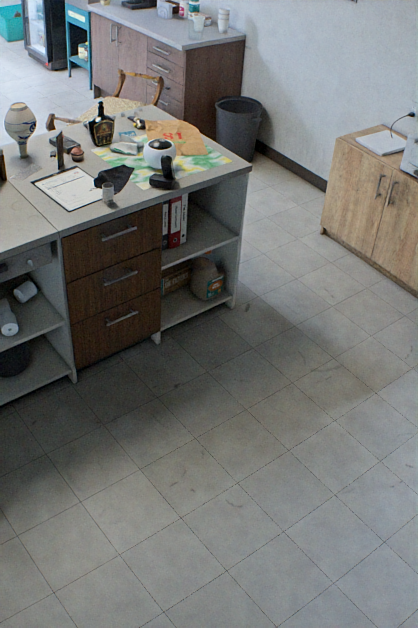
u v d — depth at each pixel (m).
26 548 2.491
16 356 2.968
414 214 3.527
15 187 2.786
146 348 3.385
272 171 4.876
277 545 2.569
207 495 2.737
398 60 3.685
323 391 3.220
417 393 3.236
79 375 3.218
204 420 3.047
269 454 2.916
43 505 2.649
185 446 2.928
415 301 3.795
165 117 3.388
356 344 3.488
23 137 2.879
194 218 3.418
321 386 3.245
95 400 3.102
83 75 6.231
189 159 3.036
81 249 2.677
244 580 2.445
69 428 2.966
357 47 3.891
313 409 3.129
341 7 3.847
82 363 3.095
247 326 3.552
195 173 2.938
